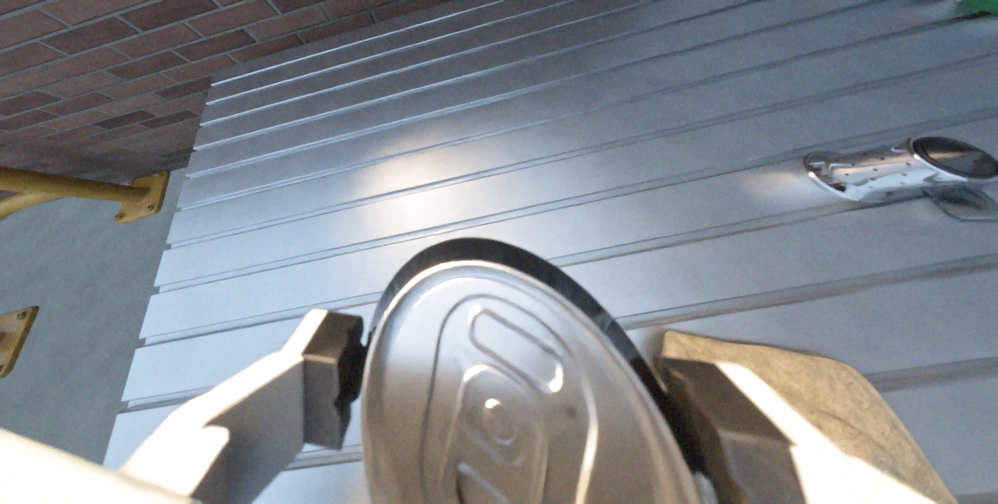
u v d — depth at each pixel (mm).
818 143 324
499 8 588
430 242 359
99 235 1348
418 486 50
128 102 924
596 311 62
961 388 213
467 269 68
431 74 525
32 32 643
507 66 501
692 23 457
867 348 234
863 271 259
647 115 388
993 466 194
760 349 240
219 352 343
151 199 1367
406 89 518
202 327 373
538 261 72
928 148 236
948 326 231
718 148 344
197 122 1105
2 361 1073
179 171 1468
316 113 536
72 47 698
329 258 376
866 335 238
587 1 540
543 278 65
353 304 348
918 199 278
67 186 1110
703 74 403
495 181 384
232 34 749
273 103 581
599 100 417
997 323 226
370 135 477
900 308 242
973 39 348
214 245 427
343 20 772
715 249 292
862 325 241
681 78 407
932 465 199
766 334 251
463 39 559
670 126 372
